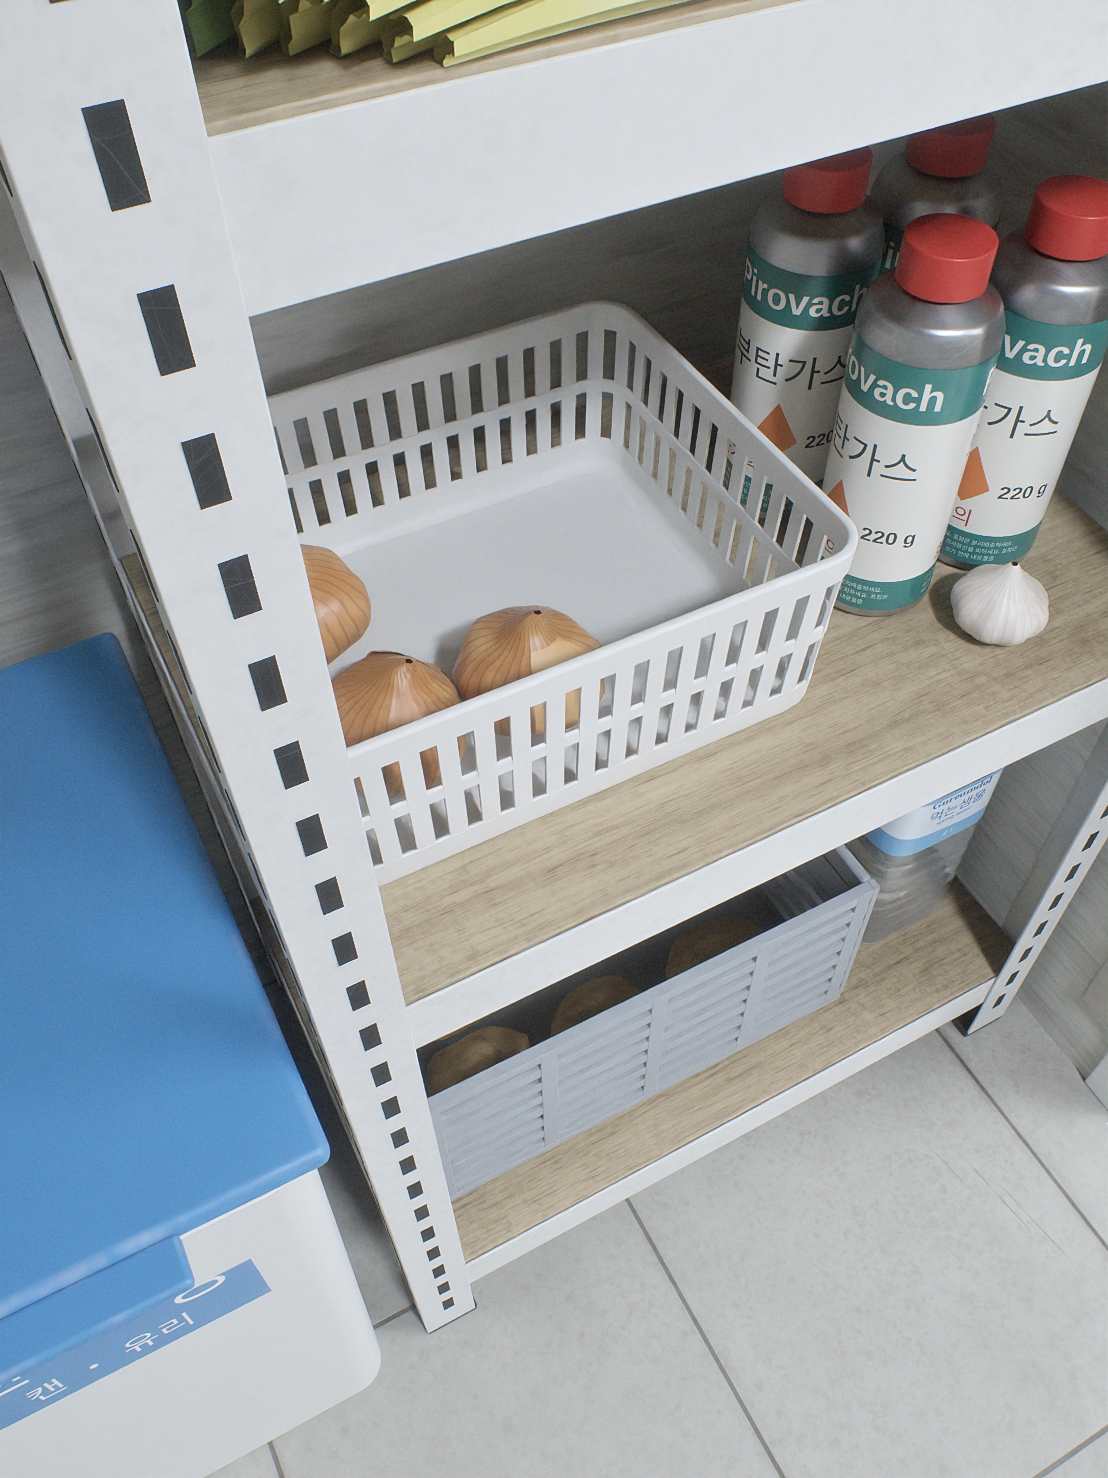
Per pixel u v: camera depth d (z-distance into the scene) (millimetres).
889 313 552
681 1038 837
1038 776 914
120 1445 685
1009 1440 838
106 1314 473
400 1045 547
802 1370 868
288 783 387
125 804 623
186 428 283
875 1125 981
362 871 440
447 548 712
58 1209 495
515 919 558
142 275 253
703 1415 850
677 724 586
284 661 349
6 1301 473
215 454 291
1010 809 961
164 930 577
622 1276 910
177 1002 553
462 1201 847
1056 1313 890
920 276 538
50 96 222
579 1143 872
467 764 611
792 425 672
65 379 627
